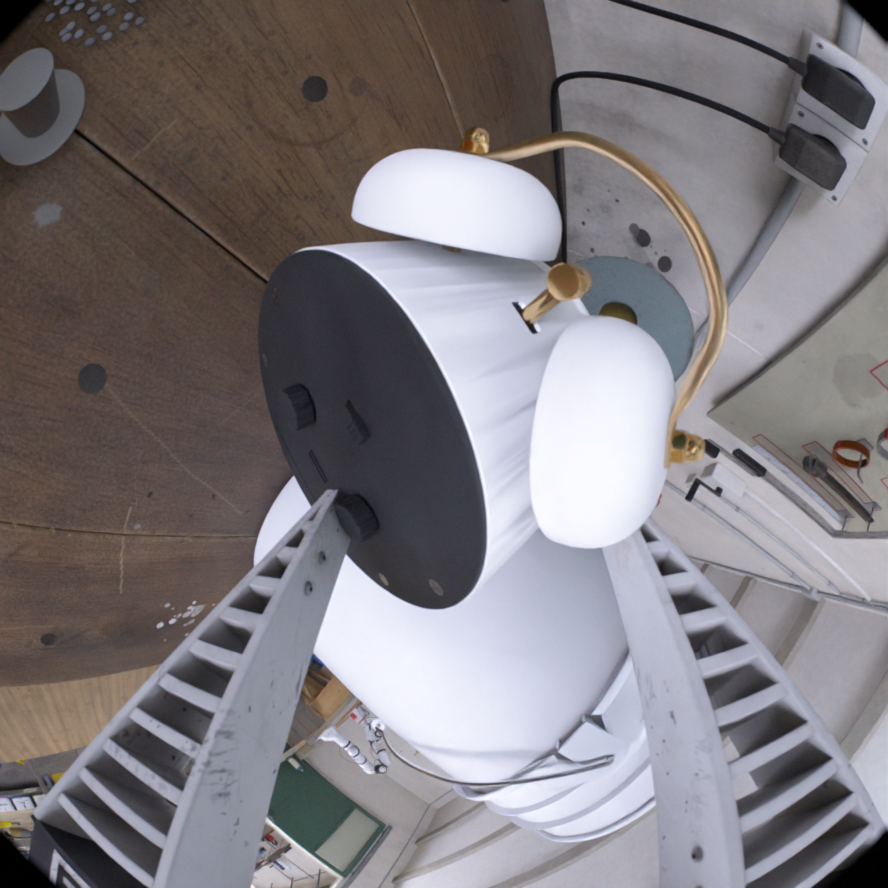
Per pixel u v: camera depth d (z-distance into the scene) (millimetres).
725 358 435
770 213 190
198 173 94
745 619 1339
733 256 275
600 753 131
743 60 77
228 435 190
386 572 105
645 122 206
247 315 160
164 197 89
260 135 103
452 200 52
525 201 55
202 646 51
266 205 131
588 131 259
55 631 104
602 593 203
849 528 382
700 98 117
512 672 175
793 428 377
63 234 60
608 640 179
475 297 67
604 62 165
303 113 109
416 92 142
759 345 351
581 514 54
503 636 187
